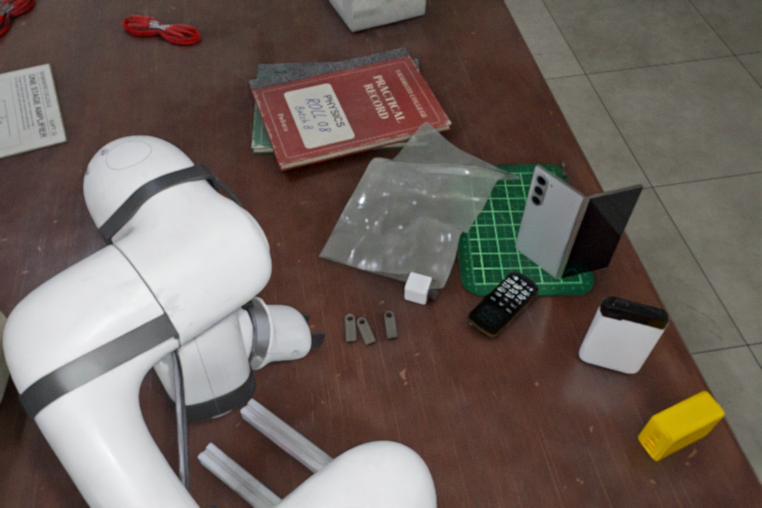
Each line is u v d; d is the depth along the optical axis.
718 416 0.722
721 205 2.179
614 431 0.773
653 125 2.415
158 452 0.415
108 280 0.408
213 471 0.731
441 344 0.842
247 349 0.683
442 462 0.750
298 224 0.964
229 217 0.442
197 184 0.461
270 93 1.102
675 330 0.855
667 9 2.857
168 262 0.419
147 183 0.452
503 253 0.928
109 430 0.386
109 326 0.400
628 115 2.448
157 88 1.150
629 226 2.125
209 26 1.261
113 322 0.401
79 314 0.396
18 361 0.391
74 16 1.279
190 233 0.430
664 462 0.751
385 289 0.894
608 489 0.733
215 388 0.608
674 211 2.164
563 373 0.818
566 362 0.827
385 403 0.793
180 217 0.438
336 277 0.906
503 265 0.915
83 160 1.043
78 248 0.937
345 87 1.112
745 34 2.744
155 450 0.411
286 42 1.231
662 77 2.580
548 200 0.826
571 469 0.746
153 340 0.406
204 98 1.134
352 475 0.431
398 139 1.047
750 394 1.773
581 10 2.857
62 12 1.286
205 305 0.432
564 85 2.554
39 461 0.753
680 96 2.511
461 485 0.735
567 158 1.046
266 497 0.708
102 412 0.388
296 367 0.823
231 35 1.244
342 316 0.868
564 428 0.775
